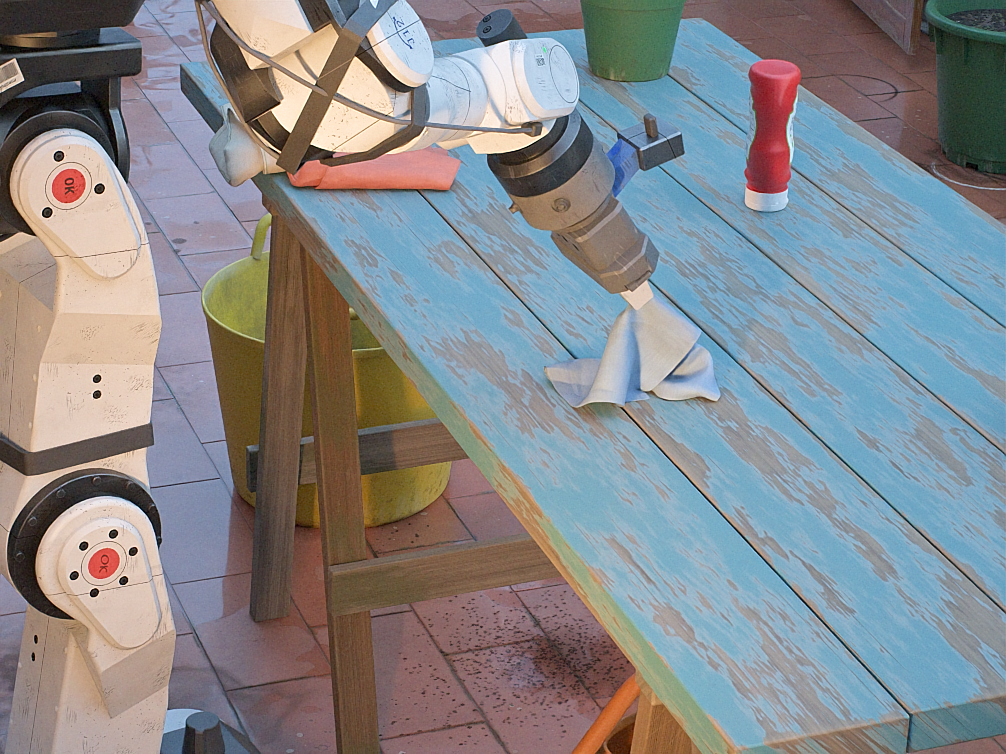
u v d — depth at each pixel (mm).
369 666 3085
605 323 2446
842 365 2371
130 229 2156
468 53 2013
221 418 3970
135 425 2273
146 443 2282
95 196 2127
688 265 2583
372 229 2651
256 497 3310
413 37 1861
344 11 1810
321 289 2966
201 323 4299
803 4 6083
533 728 3192
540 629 3412
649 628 1928
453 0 6043
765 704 1835
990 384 2341
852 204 2751
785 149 2683
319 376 2986
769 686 1857
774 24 5930
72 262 2148
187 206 4787
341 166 2736
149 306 2205
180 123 5208
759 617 1947
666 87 3096
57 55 2085
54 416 2225
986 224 2707
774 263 2594
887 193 2784
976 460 2199
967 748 3175
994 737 3199
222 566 3546
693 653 1896
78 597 2251
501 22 2118
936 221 2711
